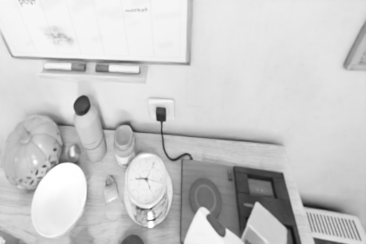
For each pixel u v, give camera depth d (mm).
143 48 612
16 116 905
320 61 572
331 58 563
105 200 658
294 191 643
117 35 601
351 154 744
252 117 716
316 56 565
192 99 711
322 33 530
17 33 647
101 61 660
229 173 672
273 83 631
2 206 684
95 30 602
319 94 629
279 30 542
